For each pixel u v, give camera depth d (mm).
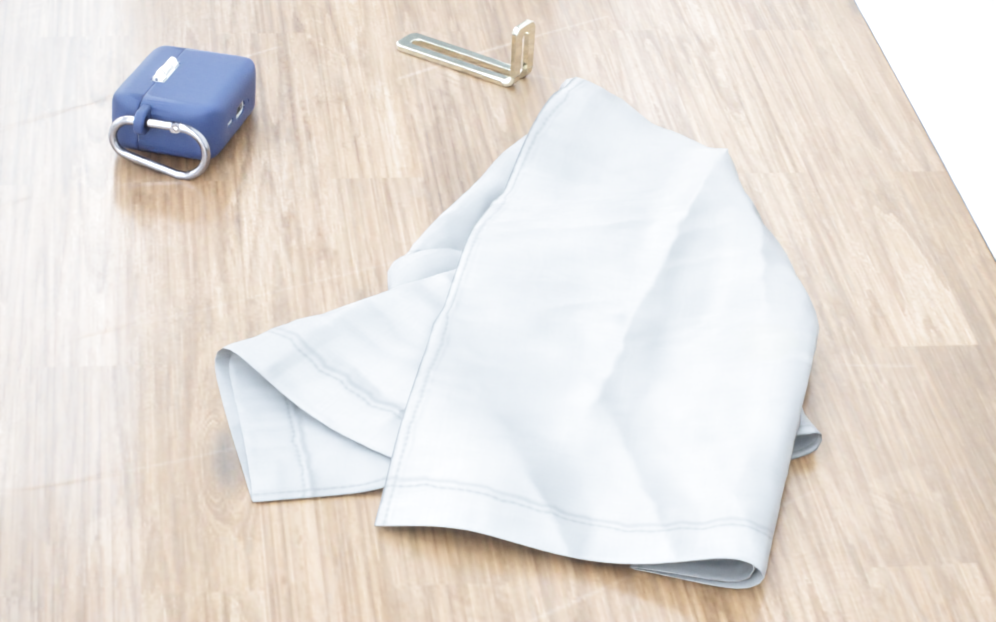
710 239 951
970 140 1027
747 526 826
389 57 1113
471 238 947
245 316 939
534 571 825
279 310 943
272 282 959
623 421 884
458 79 1100
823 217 1021
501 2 1164
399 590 813
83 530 829
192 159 1031
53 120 1052
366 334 906
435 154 1045
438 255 949
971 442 898
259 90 1082
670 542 827
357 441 869
